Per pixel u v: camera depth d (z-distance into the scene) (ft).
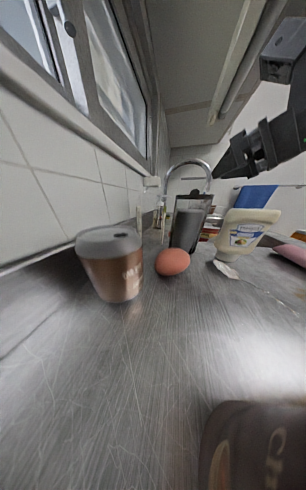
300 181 2.572
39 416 0.215
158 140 1.597
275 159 0.414
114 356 0.297
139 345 0.320
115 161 0.689
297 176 2.538
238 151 0.444
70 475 0.169
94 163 0.533
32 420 0.211
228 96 1.213
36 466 0.175
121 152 0.697
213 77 1.174
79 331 0.354
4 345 0.293
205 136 2.264
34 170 0.324
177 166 1.485
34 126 0.309
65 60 0.470
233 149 0.449
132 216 1.098
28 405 0.226
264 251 0.910
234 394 0.240
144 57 0.949
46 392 0.242
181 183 3.201
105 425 0.206
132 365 0.281
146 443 0.191
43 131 0.329
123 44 0.737
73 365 0.281
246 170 0.642
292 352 0.306
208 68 1.094
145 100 1.166
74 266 0.469
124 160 0.753
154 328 0.363
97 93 0.575
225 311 0.419
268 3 0.653
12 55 0.241
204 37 0.886
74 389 0.246
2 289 0.272
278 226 3.211
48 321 0.382
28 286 0.323
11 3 0.359
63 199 0.419
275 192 2.797
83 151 0.466
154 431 0.201
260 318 0.394
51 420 0.211
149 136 1.374
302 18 0.315
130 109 0.944
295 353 0.304
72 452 0.184
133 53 0.817
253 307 0.435
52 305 0.403
